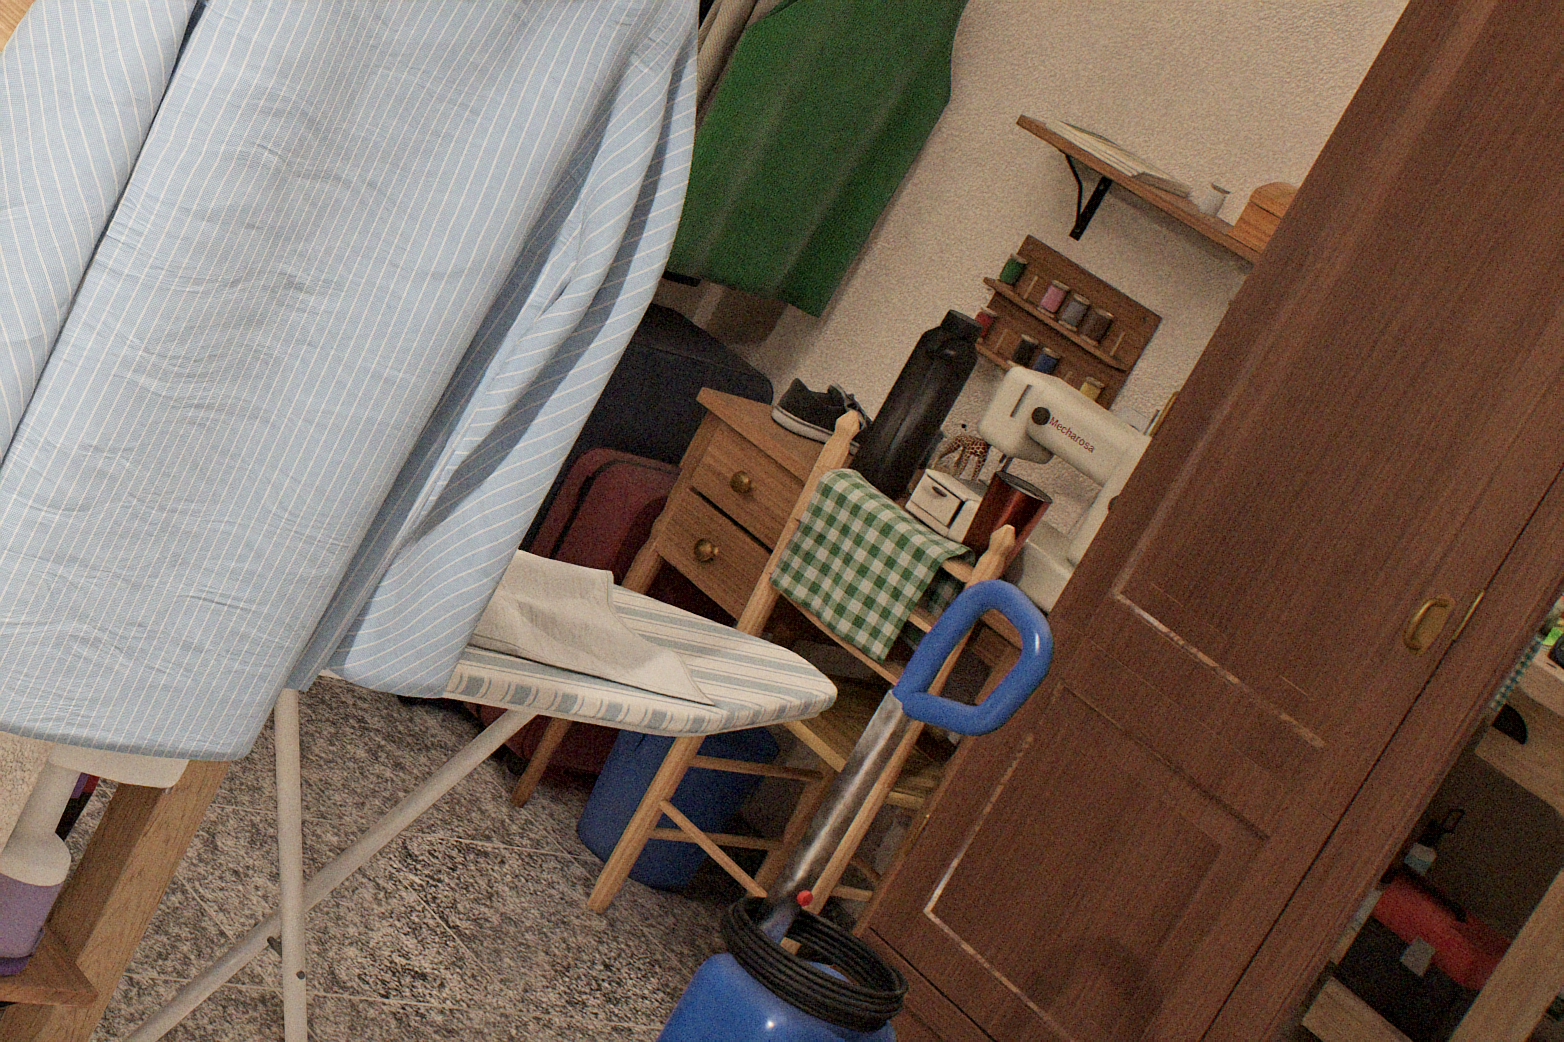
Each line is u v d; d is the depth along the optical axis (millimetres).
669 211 2552
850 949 3247
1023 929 4271
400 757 5218
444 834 4998
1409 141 4043
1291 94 4869
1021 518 4585
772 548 4890
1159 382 4958
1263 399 4135
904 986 3150
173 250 2308
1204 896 4076
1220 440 4179
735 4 5048
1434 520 3925
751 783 5142
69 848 4369
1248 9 4954
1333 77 4818
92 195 2267
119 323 2320
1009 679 3044
